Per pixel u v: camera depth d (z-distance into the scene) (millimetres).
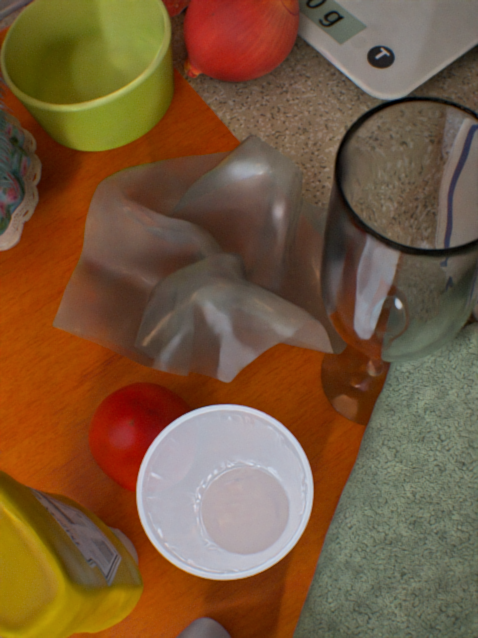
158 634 368
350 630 323
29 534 248
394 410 372
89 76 484
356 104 467
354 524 353
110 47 491
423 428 363
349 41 463
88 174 465
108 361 421
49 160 471
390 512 349
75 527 303
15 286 443
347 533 353
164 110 470
